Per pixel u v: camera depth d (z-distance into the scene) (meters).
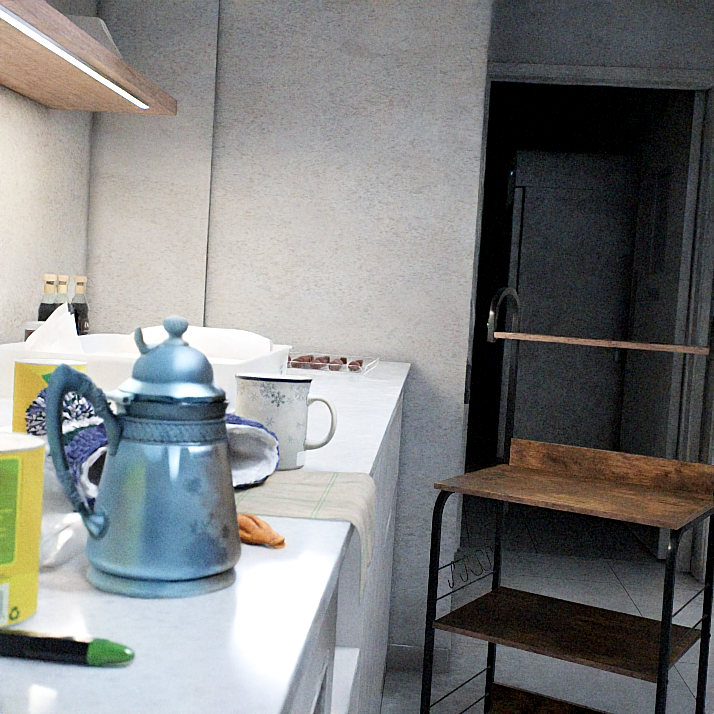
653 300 5.060
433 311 3.083
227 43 3.088
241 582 0.706
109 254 3.130
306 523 0.894
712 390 4.337
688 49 4.415
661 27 4.419
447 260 3.072
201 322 3.119
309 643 0.616
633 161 5.792
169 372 0.675
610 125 7.628
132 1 3.083
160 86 3.091
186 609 0.642
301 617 0.639
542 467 2.689
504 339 5.903
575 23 4.445
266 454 1.047
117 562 0.661
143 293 3.128
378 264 3.088
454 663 3.214
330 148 3.081
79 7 2.947
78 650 0.537
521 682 3.092
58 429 0.650
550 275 5.861
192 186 3.099
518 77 4.520
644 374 5.153
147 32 3.085
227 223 3.117
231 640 0.591
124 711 0.487
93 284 3.139
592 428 5.888
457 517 4.598
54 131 2.815
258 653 0.573
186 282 3.116
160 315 3.128
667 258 4.852
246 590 0.689
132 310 3.134
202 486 0.673
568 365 5.880
